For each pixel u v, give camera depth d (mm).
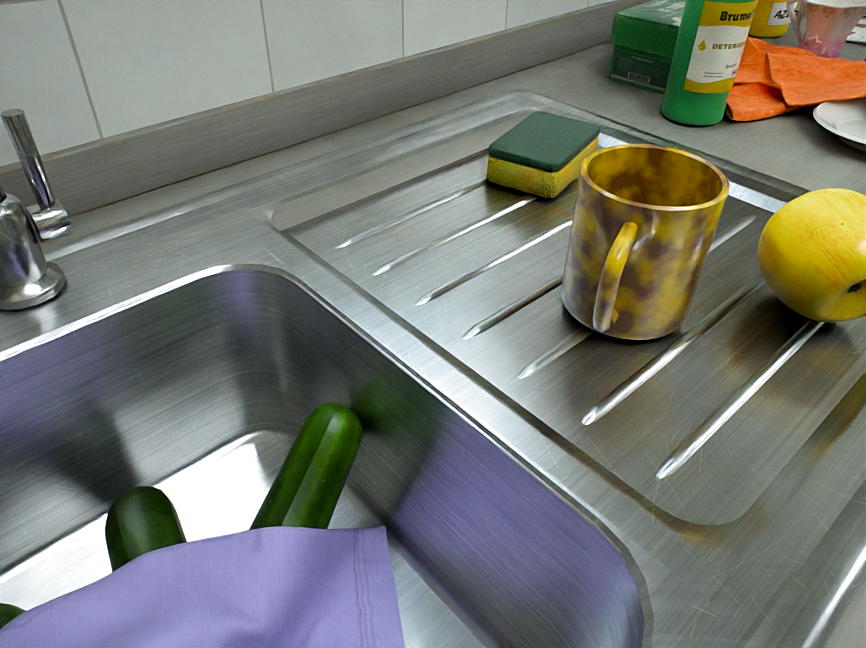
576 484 307
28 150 381
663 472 320
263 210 508
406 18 638
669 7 730
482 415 340
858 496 302
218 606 359
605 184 407
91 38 462
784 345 393
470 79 724
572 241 391
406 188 552
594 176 396
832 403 358
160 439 473
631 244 336
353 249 477
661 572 273
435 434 368
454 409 347
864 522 290
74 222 497
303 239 487
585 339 399
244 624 356
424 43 667
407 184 557
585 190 363
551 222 509
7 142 457
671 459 324
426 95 691
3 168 458
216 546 391
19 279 402
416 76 669
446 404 350
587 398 360
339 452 410
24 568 435
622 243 334
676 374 375
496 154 537
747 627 255
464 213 519
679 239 347
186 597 359
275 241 473
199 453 503
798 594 264
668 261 355
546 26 769
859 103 652
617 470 321
